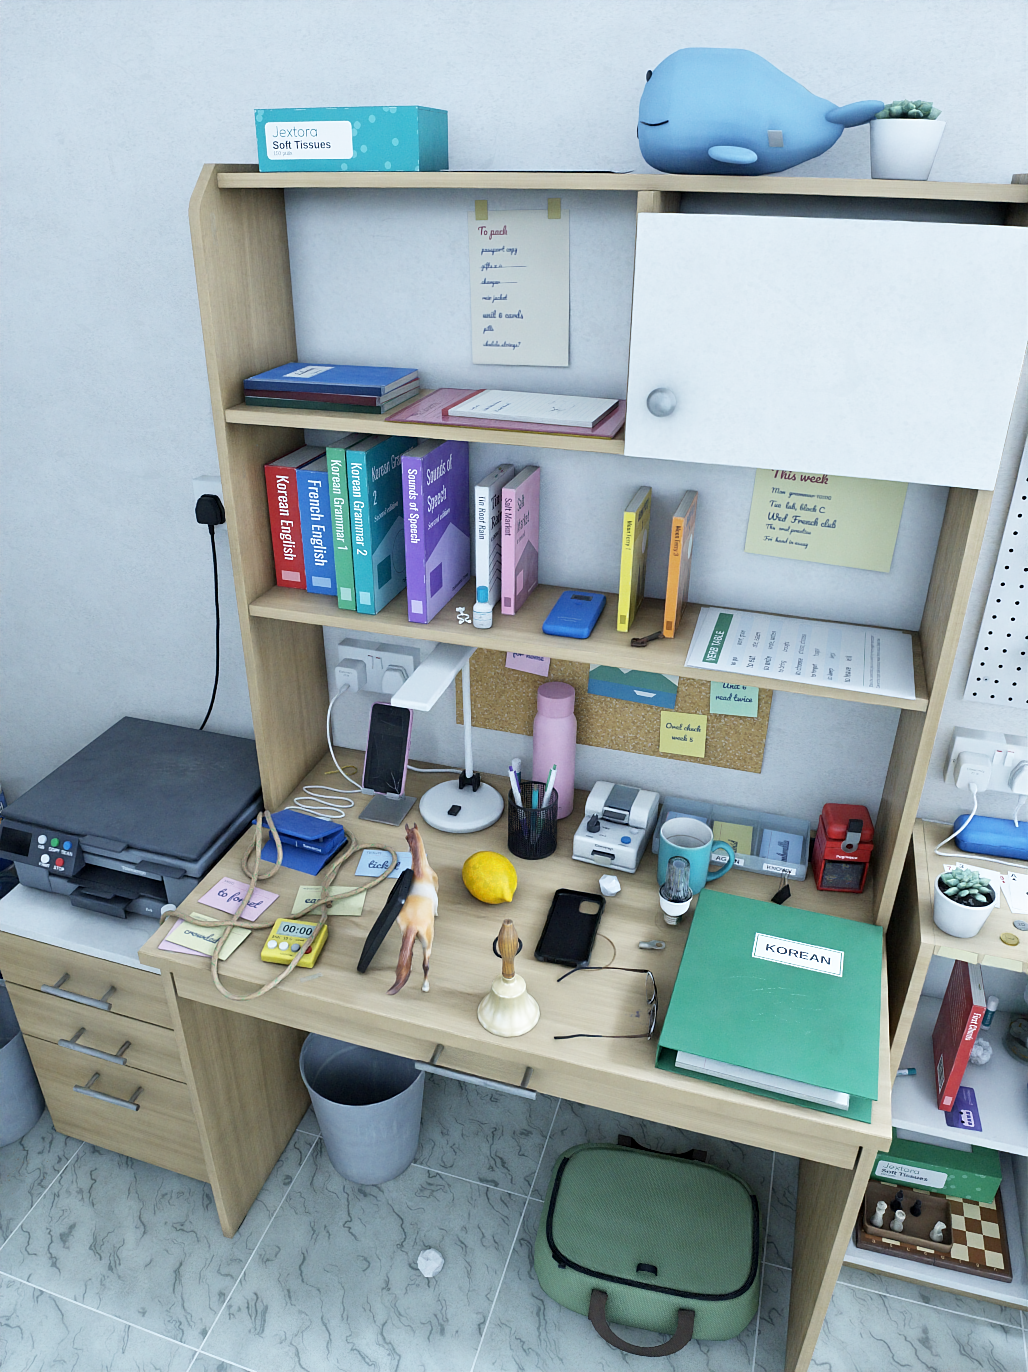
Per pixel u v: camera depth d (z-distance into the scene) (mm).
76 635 1974
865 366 1078
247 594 1503
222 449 1394
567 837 1634
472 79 1298
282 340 1489
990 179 1174
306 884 1521
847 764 1591
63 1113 1870
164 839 1576
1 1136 1898
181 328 1595
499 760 1797
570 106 1278
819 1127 1144
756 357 1108
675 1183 1747
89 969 1620
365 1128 1751
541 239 1350
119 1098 1715
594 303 1369
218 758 1794
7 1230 1760
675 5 1190
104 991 1636
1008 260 990
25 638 2023
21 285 1647
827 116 1087
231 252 1326
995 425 1064
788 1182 1869
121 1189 1843
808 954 1330
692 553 1492
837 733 1571
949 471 1101
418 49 1300
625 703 1642
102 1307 1641
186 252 1532
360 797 1733
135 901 1628
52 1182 1852
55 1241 1745
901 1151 1740
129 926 1633
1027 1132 1475
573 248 1344
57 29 1429
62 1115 1875
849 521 1398
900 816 1347
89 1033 1710
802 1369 1424
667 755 1663
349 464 1374
